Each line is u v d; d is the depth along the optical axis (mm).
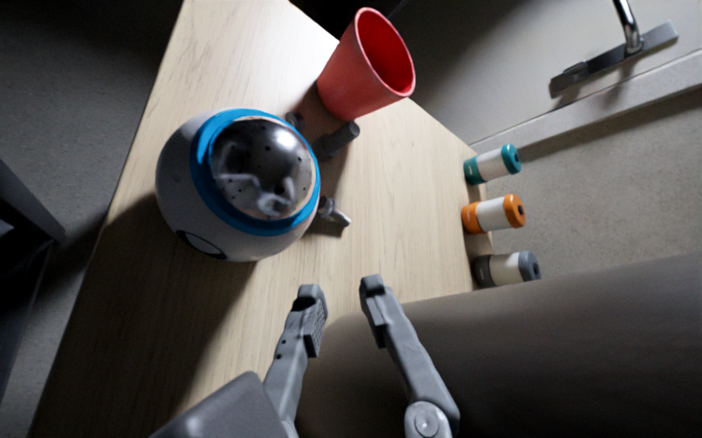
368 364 195
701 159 415
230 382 55
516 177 620
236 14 302
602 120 515
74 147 751
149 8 961
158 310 200
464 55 825
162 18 983
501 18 754
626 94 493
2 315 518
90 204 747
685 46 457
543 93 618
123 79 862
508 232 605
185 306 212
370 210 376
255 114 183
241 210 160
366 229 362
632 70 504
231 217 158
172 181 158
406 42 1070
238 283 241
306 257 293
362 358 204
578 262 498
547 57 631
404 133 477
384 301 173
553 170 566
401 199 429
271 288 260
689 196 415
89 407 168
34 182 687
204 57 266
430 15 996
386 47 350
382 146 426
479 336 147
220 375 217
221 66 276
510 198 485
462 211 551
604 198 492
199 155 153
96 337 176
